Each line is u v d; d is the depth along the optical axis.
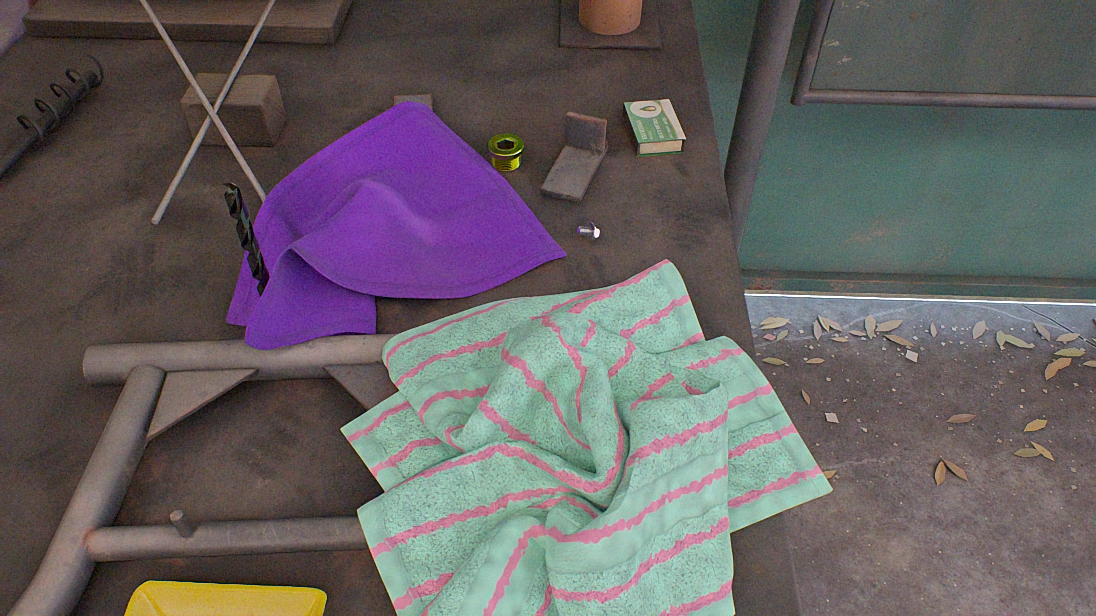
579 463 0.406
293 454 0.437
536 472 0.384
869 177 1.282
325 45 0.719
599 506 0.392
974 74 0.986
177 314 0.504
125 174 0.595
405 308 0.509
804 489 0.423
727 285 0.525
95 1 0.731
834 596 1.152
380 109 0.654
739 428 0.442
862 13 0.934
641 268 0.535
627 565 0.344
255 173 0.598
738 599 0.386
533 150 0.620
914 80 0.994
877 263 1.417
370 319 0.488
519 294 0.518
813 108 1.194
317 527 0.387
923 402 1.381
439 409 0.405
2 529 0.406
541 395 0.402
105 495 0.398
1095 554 1.198
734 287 0.524
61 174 0.595
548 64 0.702
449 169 0.594
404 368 0.430
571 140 0.611
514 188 0.589
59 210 0.568
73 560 0.374
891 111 1.194
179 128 0.634
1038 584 1.167
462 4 0.771
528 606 0.355
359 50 0.714
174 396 0.439
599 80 0.686
